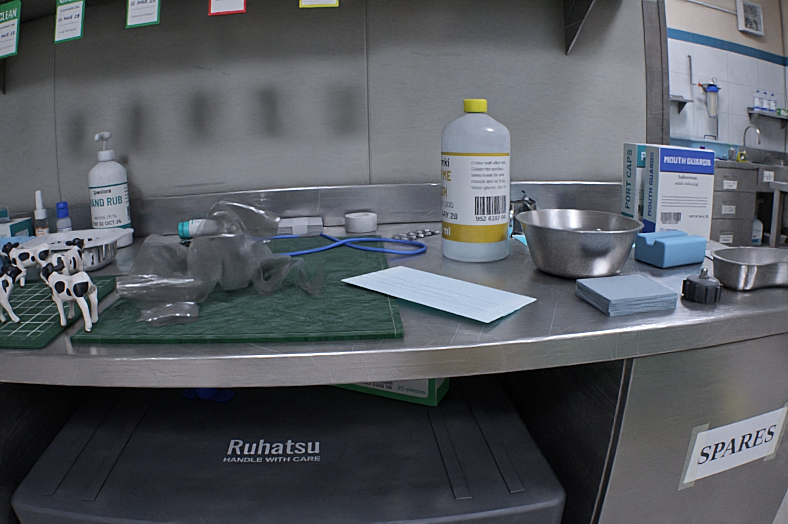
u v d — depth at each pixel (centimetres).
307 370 40.5
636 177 79.8
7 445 51.4
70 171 85.3
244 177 89.4
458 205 64.1
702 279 48.2
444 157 64.5
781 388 48.7
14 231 76.6
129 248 79.4
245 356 39.8
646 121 93.4
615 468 48.1
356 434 64.9
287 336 42.2
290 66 85.2
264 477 55.7
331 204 90.6
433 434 64.5
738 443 49.9
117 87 82.5
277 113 87.2
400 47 86.1
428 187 91.4
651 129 93.7
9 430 52.6
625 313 45.8
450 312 48.2
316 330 43.3
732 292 50.4
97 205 76.8
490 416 68.1
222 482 54.3
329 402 73.1
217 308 48.9
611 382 48.8
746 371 47.1
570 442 58.6
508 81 89.3
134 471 54.6
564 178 94.9
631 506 50.0
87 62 80.4
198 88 84.5
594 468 51.7
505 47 87.6
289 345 41.5
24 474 54.0
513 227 79.5
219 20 81.6
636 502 49.9
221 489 53.0
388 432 65.3
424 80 88.1
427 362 41.3
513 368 42.2
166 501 50.0
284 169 89.8
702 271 48.5
